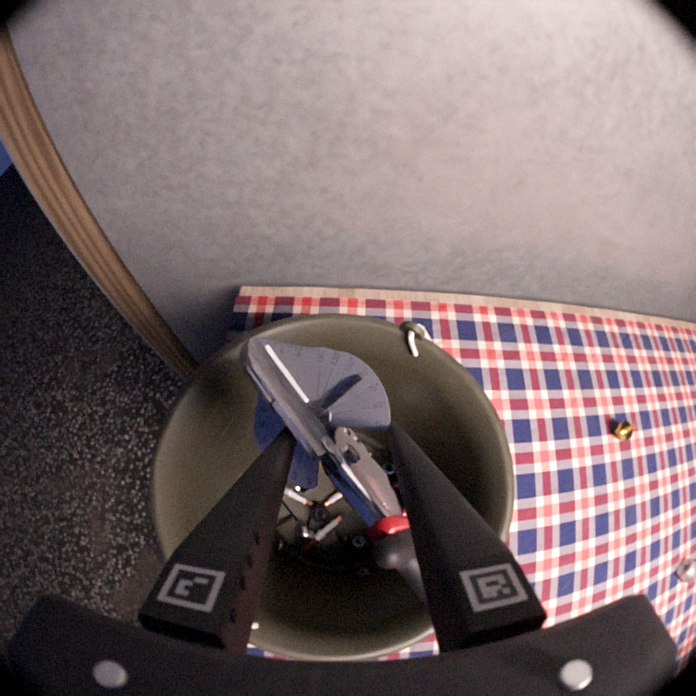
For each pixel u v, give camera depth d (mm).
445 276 746
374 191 556
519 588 52
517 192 519
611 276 671
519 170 478
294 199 578
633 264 617
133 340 1511
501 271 713
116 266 729
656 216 475
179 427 294
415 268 730
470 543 70
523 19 246
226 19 279
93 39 248
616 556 391
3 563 887
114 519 1114
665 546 375
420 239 652
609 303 767
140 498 1169
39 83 274
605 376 556
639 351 581
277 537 434
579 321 615
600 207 503
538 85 332
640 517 417
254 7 268
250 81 372
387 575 341
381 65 351
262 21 288
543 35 258
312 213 607
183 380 1387
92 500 1142
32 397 1353
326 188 555
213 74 355
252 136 459
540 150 433
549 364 571
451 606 54
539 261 668
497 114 394
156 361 1458
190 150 472
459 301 635
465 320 614
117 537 1078
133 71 321
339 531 448
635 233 534
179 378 1420
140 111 388
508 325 610
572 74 297
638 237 541
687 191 388
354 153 489
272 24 294
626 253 592
